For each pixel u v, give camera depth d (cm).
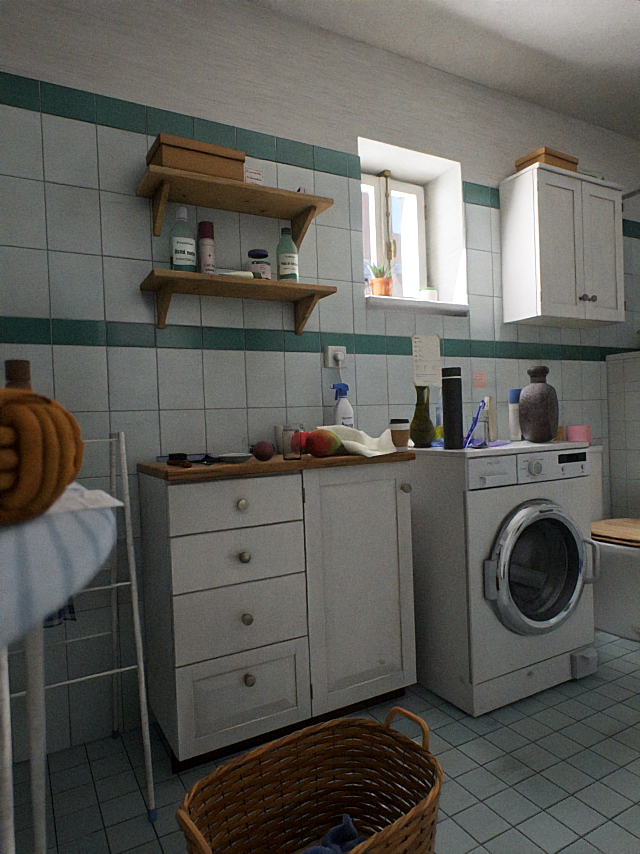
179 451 185.2
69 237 168.9
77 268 170.0
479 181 253.1
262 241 199.9
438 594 186.5
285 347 204.3
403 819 98.5
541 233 240.6
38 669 64.0
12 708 161.4
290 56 206.6
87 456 171.3
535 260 241.8
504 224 255.5
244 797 117.8
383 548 180.4
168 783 150.3
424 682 195.1
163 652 158.0
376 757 129.1
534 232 241.5
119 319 176.0
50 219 166.4
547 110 275.4
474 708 174.3
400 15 208.1
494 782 145.6
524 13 209.5
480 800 139.2
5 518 47.2
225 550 154.2
